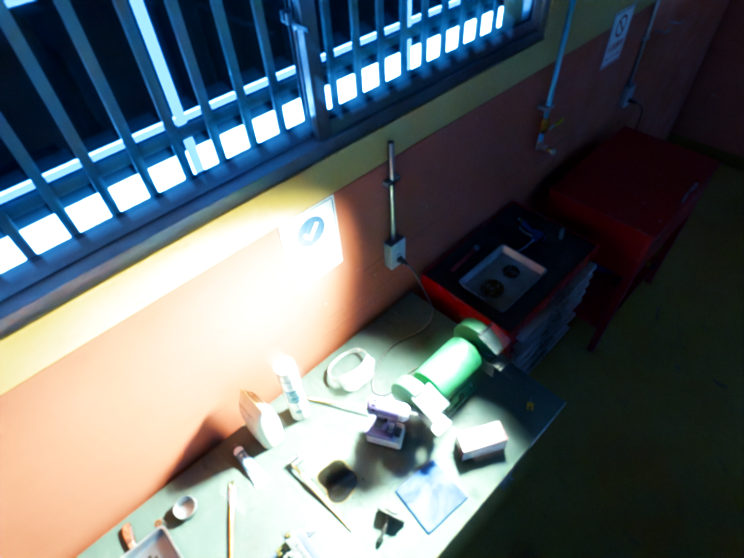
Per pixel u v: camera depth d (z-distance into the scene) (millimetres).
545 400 1635
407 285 1991
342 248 1528
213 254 1164
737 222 3339
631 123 3053
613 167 2344
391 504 1429
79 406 1111
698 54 3354
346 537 1373
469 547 2037
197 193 1105
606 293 2704
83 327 1012
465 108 1608
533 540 2041
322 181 1302
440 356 1533
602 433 2350
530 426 1574
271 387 1662
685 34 2897
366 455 1537
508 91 1745
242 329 1387
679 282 2989
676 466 2218
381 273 1787
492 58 1582
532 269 1984
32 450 1079
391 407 1392
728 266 3059
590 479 2202
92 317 1015
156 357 1205
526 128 2010
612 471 2221
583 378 2565
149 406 1279
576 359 2648
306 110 1209
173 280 1119
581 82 2163
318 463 1526
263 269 1317
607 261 2246
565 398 2490
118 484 1355
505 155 2003
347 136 1293
